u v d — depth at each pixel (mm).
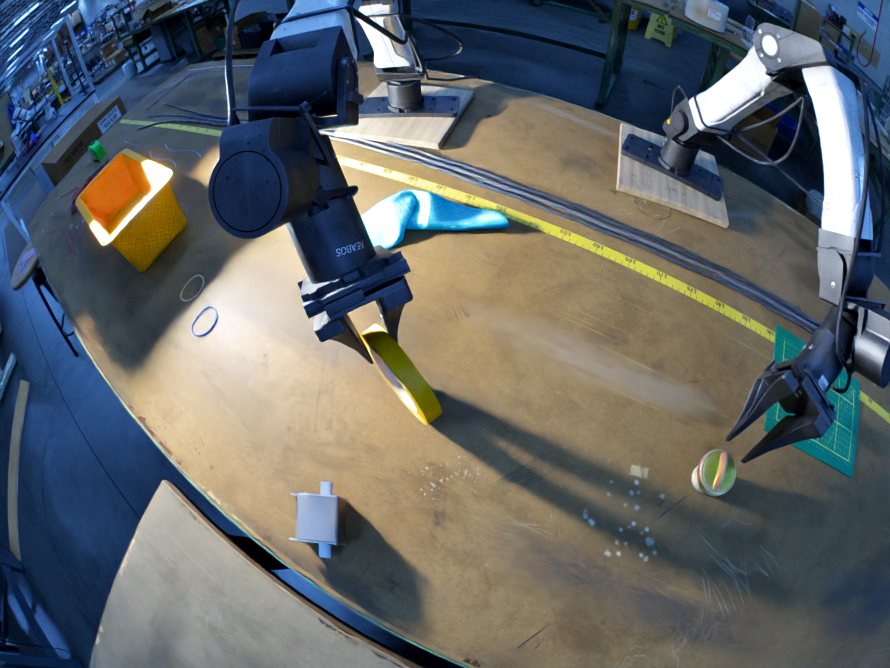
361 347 358
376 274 283
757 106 363
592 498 391
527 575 355
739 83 355
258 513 391
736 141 2098
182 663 276
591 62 2627
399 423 441
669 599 322
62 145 1548
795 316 478
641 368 460
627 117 2201
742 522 352
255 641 312
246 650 304
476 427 436
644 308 500
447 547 374
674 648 288
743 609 293
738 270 527
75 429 1304
